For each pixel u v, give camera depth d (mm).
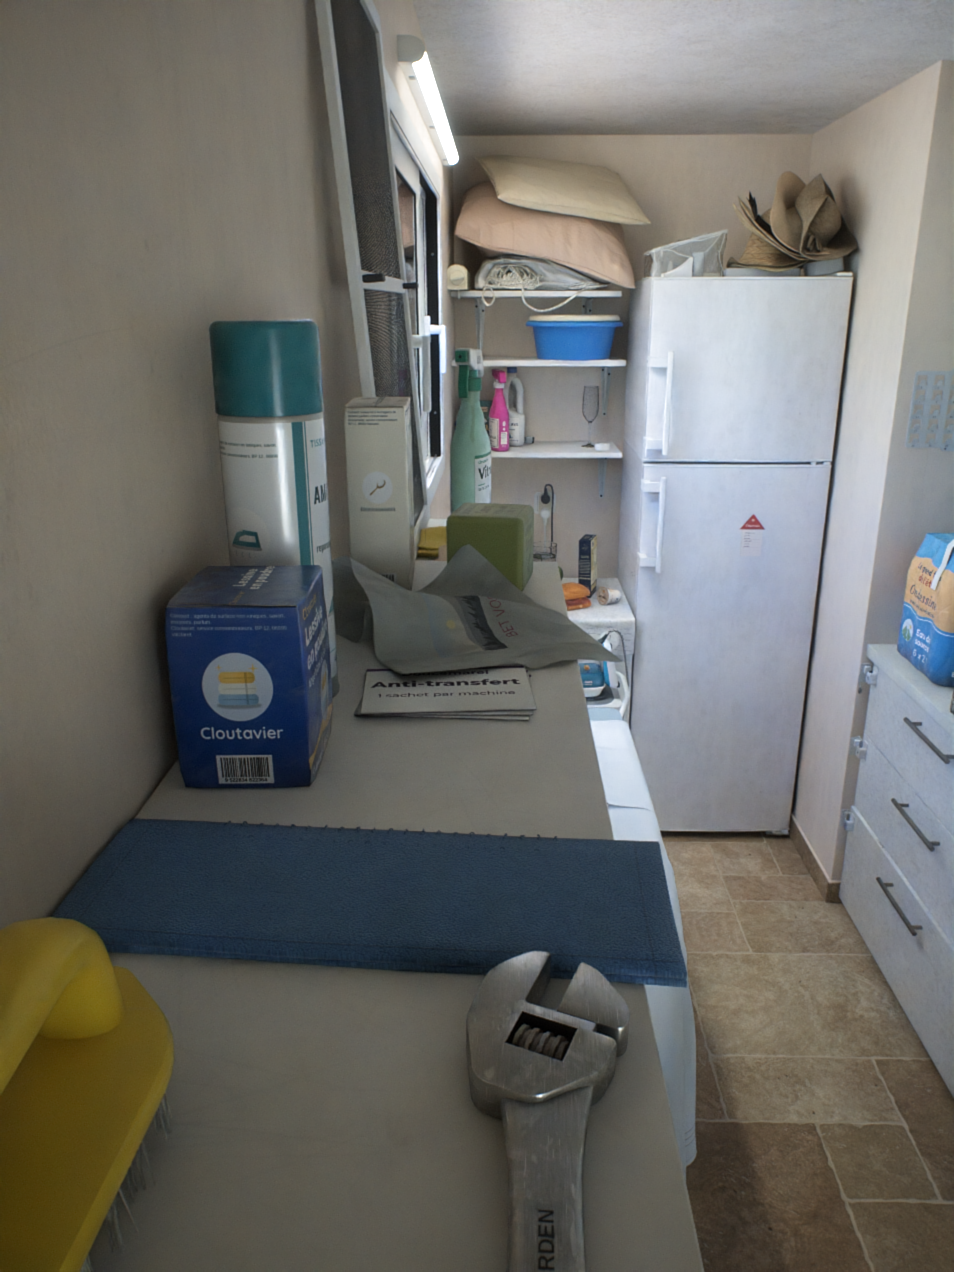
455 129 3182
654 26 2032
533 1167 268
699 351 2896
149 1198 270
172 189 529
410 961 361
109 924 381
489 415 3364
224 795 495
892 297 2589
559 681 647
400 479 811
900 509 2661
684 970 354
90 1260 253
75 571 412
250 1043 328
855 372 2859
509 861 426
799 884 3167
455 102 2771
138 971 363
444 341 2651
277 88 771
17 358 362
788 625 3175
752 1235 1965
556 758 536
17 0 361
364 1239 258
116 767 457
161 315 513
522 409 3451
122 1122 252
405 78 1739
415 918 384
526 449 3413
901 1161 2135
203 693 482
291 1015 341
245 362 533
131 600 474
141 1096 261
